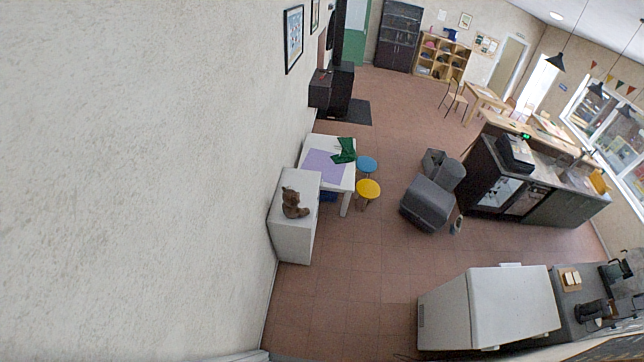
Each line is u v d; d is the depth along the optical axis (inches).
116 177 11.20
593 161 67.31
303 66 72.56
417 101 164.16
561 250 76.38
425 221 81.22
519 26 131.30
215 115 24.05
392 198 98.25
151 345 13.70
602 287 30.76
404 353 56.16
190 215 21.75
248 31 26.43
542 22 115.81
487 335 32.16
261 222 51.18
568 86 108.36
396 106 154.17
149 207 15.07
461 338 37.32
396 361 54.55
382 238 85.16
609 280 29.76
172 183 18.06
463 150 126.23
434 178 96.75
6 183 3.75
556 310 32.01
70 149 7.24
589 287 32.05
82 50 6.30
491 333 32.28
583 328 25.17
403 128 135.34
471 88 132.42
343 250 81.56
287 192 49.73
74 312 6.94
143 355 12.33
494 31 147.40
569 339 25.39
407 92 173.79
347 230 87.16
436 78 201.56
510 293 37.73
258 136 41.02
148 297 14.48
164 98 14.78
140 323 12.90
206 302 25.72
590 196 59.89
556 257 74.00
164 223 17.25
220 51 21.26
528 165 61.63
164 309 16.59
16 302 3.63
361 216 91.60
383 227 88.43
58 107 5.96
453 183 85.85
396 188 102.18
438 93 182.40
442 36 172.10
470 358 46.55
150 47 11.39
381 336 60.63
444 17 155.56
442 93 184.05
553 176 65.37
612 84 63.94
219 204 28.80
